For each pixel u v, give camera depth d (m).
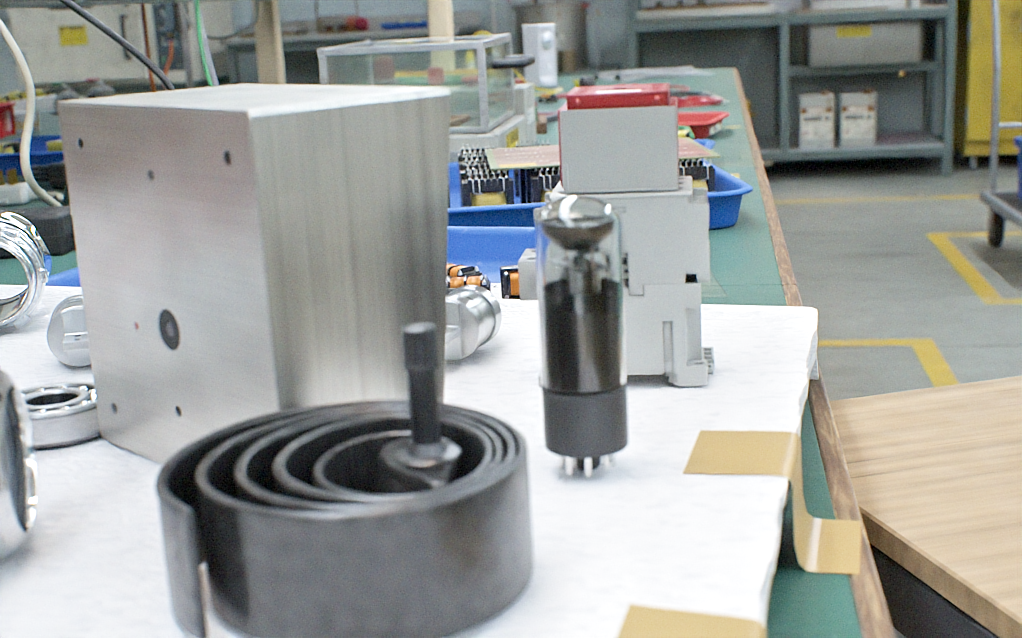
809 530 0.490
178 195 0.447
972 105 6.527
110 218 0.486
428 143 0.453
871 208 5.682
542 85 2.816
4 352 0.679
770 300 0.852
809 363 0.623
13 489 0.437
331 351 0.439
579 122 0.538
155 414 0.492
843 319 3.867
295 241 0.423
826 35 6.488
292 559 0.340
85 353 0.637
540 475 0.469
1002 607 0.581
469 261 0.996
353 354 0.445
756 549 0.396
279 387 0.427
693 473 0.460
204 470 0.373
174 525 0.350
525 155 1.195
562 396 0.451
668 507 0.433
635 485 0.454
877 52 6.473
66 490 0.476
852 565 0.461
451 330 0.602
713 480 0.454
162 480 0.366
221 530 0.353
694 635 0.345
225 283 0.436
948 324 3.751
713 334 0.642
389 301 0.452
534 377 0.589
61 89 6.960
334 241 0.433
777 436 0.492
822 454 0.573
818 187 6.328
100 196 0.488
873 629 0.416
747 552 0.394
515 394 0.564
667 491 0.447
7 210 1.171
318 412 0.421
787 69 6.453
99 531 0.439
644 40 7.197
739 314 0.662
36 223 1.139
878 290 4.199
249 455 0.385
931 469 0.745
